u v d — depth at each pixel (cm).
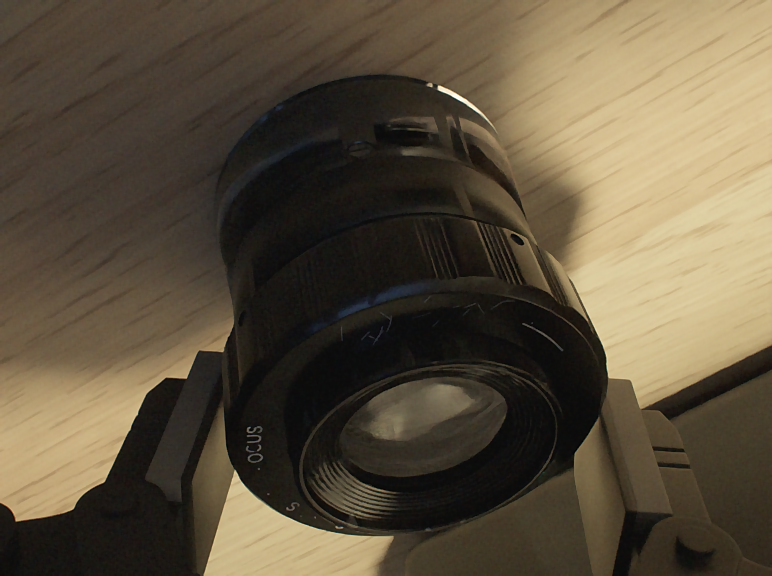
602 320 22.6
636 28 17.6
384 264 13.3
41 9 15.3
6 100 16.2
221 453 15.8
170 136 17.3
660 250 21.5
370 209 14.7
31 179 17.3
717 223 21.2
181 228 18.7
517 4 16.8
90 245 18.5
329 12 16.3
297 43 16.5
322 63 16.9
